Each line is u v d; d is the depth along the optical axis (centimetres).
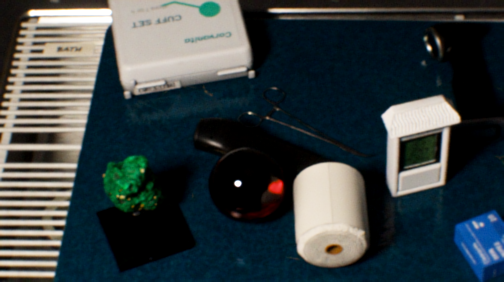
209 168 161.3
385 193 157.2
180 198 158.3
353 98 168.1
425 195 156.7
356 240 145.7
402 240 152.4
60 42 189.2
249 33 177.2
